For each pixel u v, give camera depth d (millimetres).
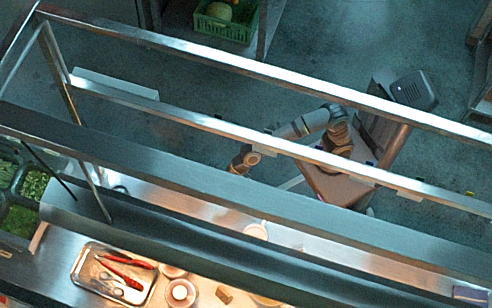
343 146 2289
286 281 1660
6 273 2201
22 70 3633
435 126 1356
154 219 1722
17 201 2328
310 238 2307
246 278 1674
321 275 1670
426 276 2256
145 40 1428
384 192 3374
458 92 3676
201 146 3455
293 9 3897
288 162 3432
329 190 2431
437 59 3775
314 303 1658
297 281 1661
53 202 1732
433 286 2240
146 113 3533
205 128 1802
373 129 2426
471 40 3779
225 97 3597
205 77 3651
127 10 3420
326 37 3811
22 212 2330
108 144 1301
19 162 2427
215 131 1798
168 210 1767
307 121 2050
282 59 3726
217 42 3558
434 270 1240
